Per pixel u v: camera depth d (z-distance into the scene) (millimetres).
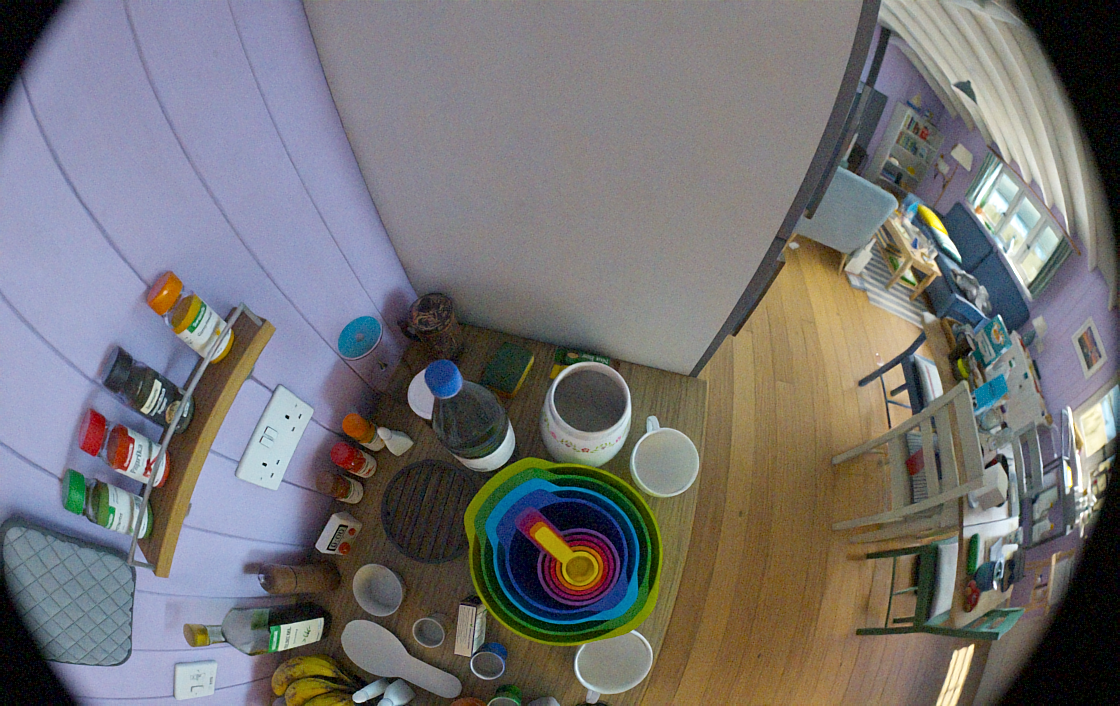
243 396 309
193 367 233
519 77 264
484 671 321
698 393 591
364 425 491
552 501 393
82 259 85
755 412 1450
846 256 1964
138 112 91
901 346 1564
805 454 1295
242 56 165
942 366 691
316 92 284
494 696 290
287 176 300
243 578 283
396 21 220
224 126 192
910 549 654
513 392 589
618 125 283
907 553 661
